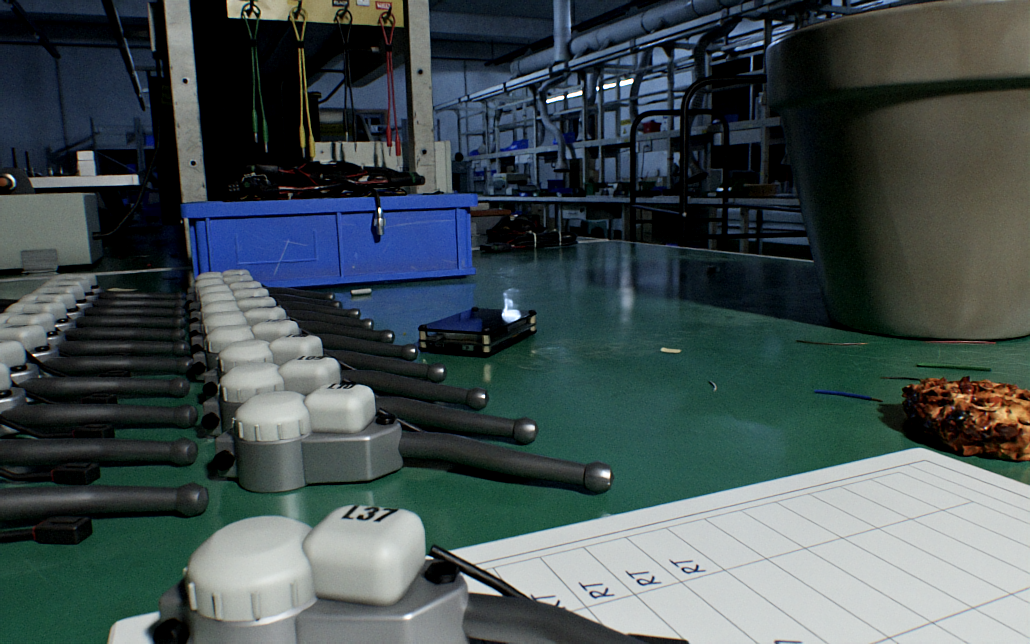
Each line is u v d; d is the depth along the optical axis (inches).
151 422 14.21
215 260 32.77
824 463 11.67
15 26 405.10
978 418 11.66
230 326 17.63
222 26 66.03
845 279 21.09
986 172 17.80
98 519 10.37
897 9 17.36
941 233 18.70
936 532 9.13
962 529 9.18
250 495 11.09
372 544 6.47
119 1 356.79
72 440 12.07
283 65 87.64
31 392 15.72
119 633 7.50
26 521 10.35
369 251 34.94
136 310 26.67
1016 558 8.43
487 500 10.70
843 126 19.33
